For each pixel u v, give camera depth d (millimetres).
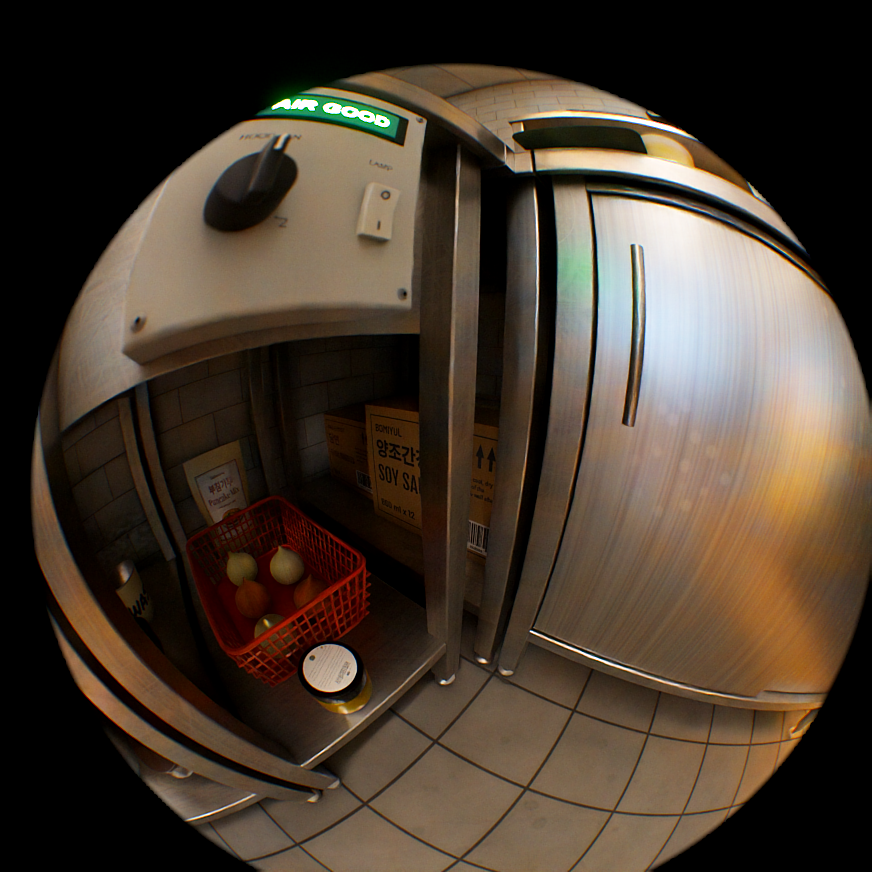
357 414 770
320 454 911
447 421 253
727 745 176
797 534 128
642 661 316
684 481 225
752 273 79
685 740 264
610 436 263
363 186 77
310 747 220
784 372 103
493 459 466
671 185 70
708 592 230
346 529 673
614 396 245
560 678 504
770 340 103
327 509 738
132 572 256
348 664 294
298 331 145
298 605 390
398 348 1035
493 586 433
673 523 246
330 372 837
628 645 325
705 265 118
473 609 489
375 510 722
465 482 302
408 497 625
